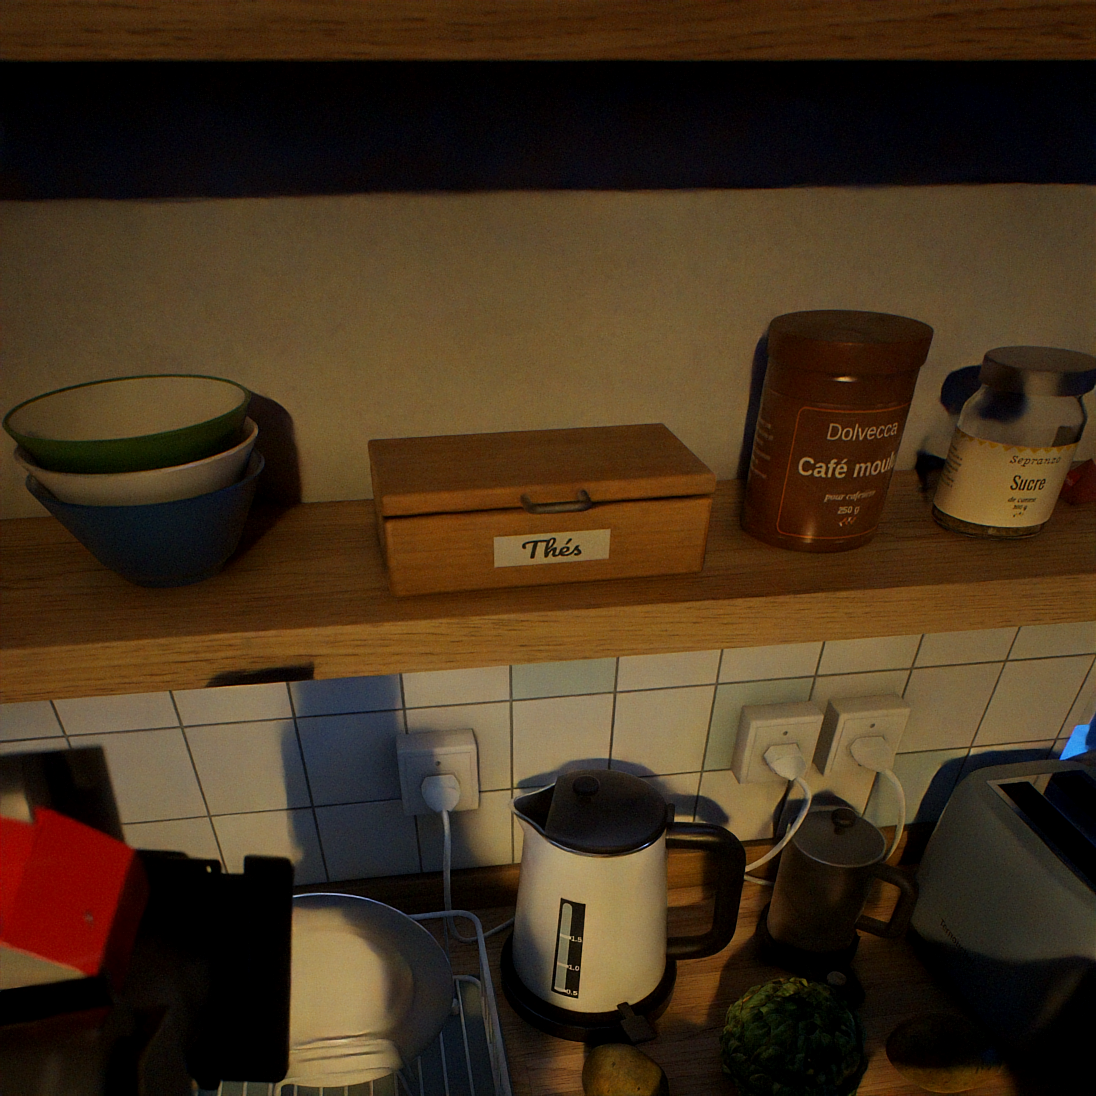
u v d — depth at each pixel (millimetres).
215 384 577
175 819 873
